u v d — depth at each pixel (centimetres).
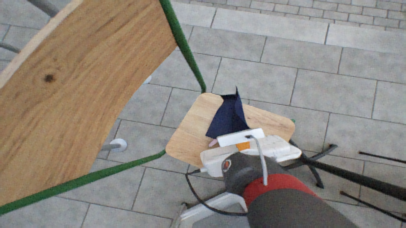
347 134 85.5
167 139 86.9
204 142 41.4
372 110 87.0
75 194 83.7
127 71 17.4
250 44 93.8
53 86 11.6
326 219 9.3
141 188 83.5
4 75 9.2
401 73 89.7
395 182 81.6
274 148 23.8
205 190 82.8
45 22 98.4
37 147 12.6
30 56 9.4
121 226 81.1
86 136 17.1
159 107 89.5
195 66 29.0
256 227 11.1
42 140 12.7
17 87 9.7
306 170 83.3
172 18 16.9
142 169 84.9
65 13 9.7
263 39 94.1
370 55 91.5
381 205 80.2
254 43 93.9
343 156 83.9
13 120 10.3
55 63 10.8
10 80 9.3
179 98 90.0
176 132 41.9
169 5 15.4
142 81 21.1
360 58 91.3
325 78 90.1
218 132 38.3
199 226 62.5
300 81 90.1
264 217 10.9
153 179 84.0
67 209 82.7
